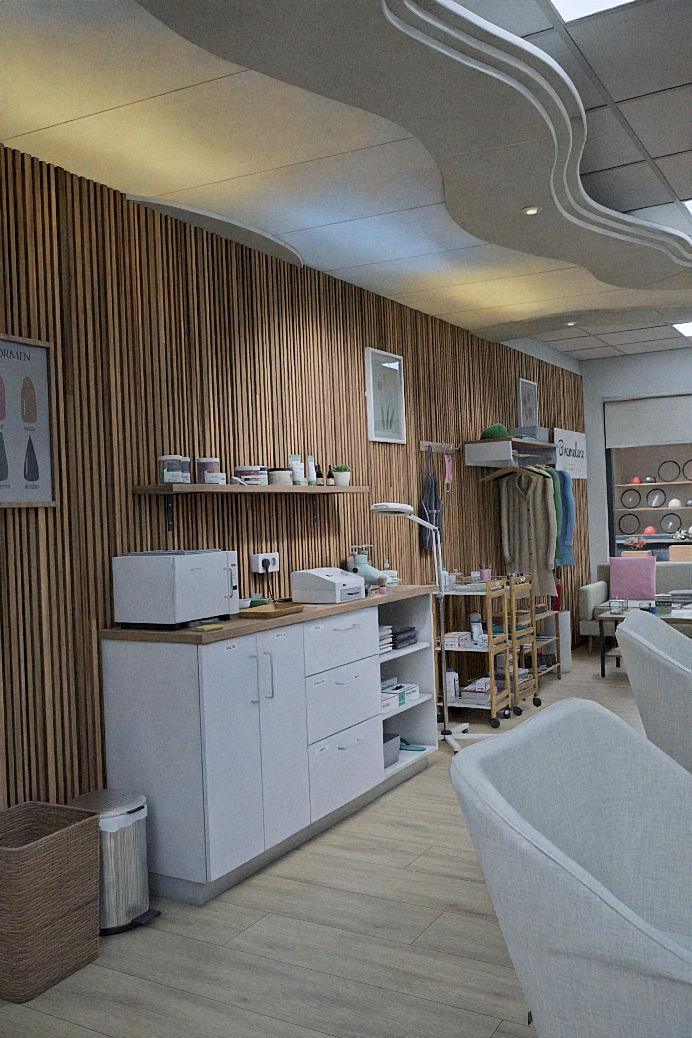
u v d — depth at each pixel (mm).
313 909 2916
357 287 4854
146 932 2800
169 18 2160
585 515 8467
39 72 2438
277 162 3119
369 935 2720
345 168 3201
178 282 3589
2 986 2429
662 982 1228
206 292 3730
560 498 6352
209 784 2930
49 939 2477
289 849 3429
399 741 4213
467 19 2287
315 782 3473
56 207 3073
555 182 3415
